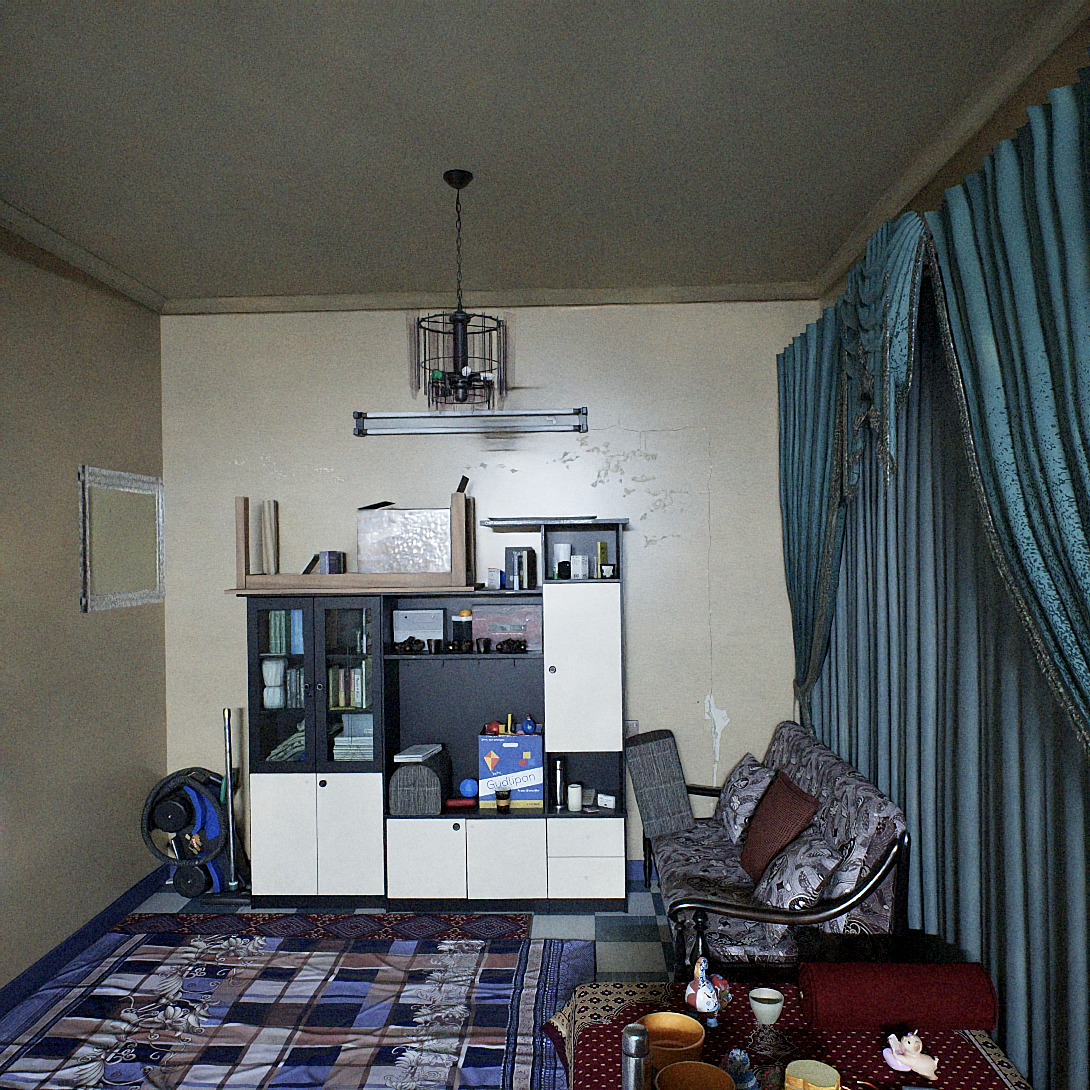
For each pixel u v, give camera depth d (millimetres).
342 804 4636
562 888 4554
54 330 4067
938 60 2662
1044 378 2141
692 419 4999
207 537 5097
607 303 5014
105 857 4437
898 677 3609
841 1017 2600
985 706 2800
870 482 3885
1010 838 2606
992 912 2745
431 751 4733
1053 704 2390
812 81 2773
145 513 4899
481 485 5041
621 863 4543
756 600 4989
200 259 4384
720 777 4998
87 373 4335
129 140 3106
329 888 4640
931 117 3020
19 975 3750
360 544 4661
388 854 4585
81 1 2319
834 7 2391
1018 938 2597
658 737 4666
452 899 4606
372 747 4696
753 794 4470
